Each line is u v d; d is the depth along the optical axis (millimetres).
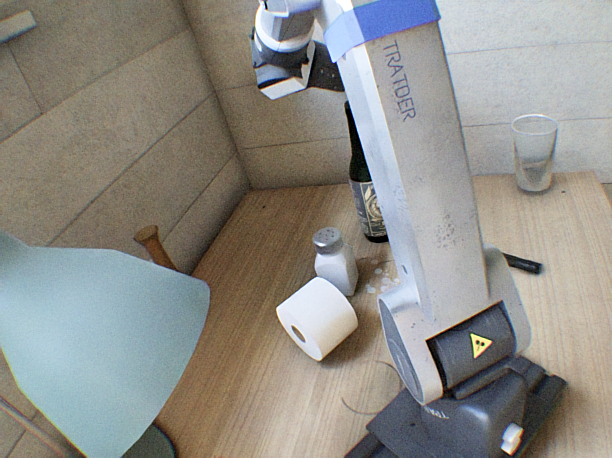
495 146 776
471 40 670
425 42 211
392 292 285
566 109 690
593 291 499
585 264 538
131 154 646
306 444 446
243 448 459
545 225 620
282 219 818
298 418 475
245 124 899
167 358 228
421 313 275
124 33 624
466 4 635
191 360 587
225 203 896
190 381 556
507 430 315
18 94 458
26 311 214
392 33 205
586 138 710
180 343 235
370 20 200
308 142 885
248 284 690
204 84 830
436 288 265
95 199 580
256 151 935
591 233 579
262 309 636
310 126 860
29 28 435
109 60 598
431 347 286
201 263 770
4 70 437
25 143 471
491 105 729
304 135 877
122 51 622
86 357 213
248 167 969
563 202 649
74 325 214
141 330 229
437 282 263
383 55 208
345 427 452
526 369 405
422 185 238
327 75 528
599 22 584
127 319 228
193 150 796
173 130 742
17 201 461
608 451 345
